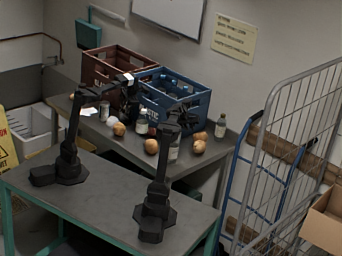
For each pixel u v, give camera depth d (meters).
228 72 2.937
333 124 2.409
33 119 4.207
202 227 2.378
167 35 3.153
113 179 2.592
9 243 2.659
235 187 3.177
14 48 3.867
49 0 3.828
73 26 3.730
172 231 2.318
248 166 3.057
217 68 2.980
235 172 3.138
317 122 2.661
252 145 2.988
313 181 2.789
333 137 2.489
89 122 2.958
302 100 2.679
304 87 2.647
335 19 2.420
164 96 2.820
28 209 3.537
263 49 2.737
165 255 2.173
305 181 2.824
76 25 3.601
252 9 2.703
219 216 2.499
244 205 1.952
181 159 2.772
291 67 2.660
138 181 2.614
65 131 3.997
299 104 2.698
